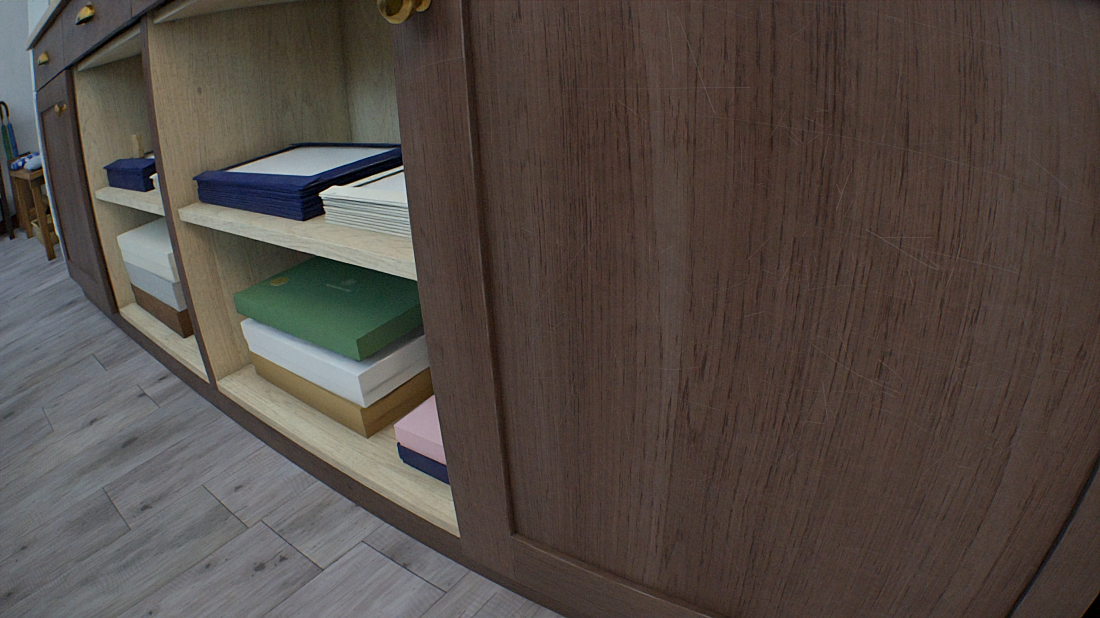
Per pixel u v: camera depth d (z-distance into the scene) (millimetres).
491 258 450
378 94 1014
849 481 344
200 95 813
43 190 3063
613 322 408
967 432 284
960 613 315
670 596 478
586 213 389
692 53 308
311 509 805
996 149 228
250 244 961
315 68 985
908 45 238
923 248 272
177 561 685
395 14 364
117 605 589
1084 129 190
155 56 726
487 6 369
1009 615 285
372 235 615
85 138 1092
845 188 288
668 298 377
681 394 398
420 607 649
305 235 634
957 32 218
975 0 205
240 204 762
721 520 416
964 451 289
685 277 365
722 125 315
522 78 376
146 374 1164
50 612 542
